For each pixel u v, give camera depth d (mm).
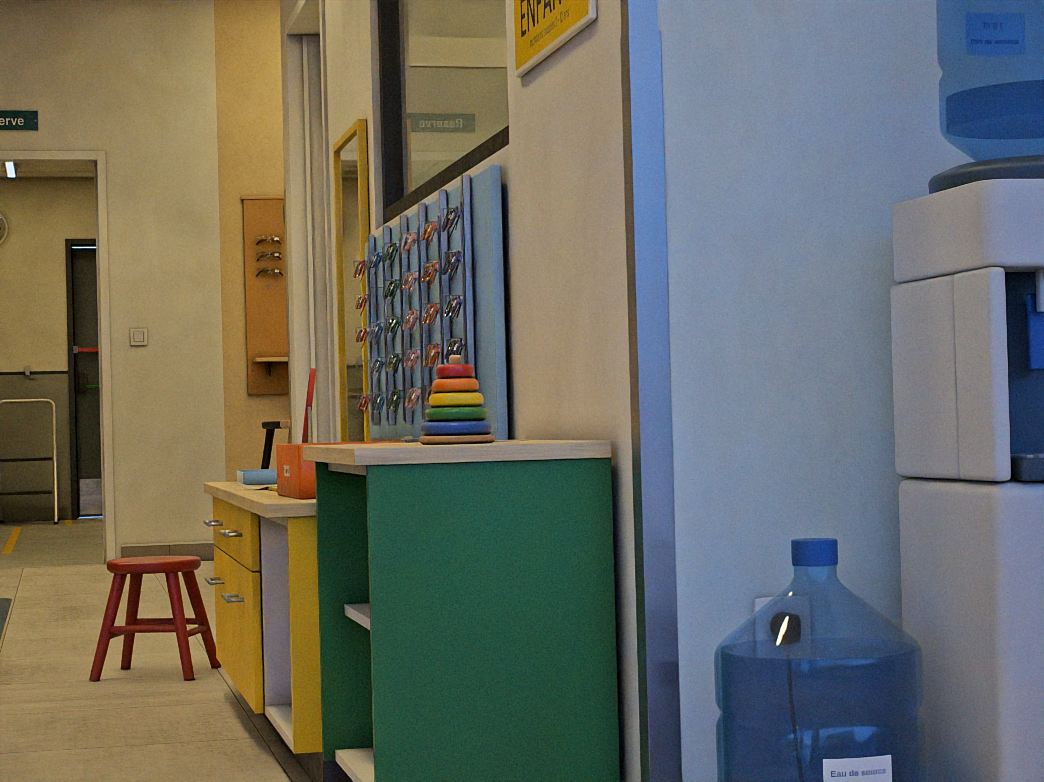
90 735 4402
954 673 2684
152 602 7774
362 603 3507
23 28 10016
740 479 2910
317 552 3512
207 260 10191
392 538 2919
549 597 2968
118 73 10113
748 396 2916
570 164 3237
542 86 3410
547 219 3397
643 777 2901
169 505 10125
